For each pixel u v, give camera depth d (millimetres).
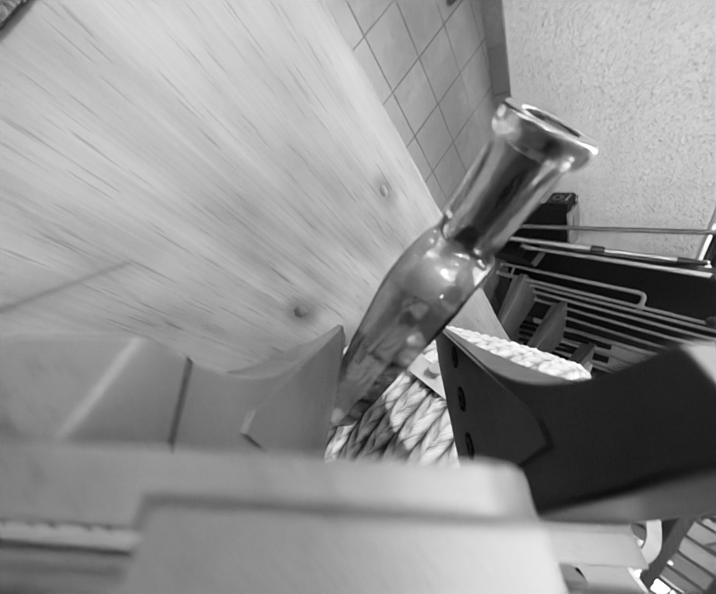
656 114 1125
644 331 1682
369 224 267
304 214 224
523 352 244
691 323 1549
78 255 153
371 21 975
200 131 169
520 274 1940
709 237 1384
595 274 1717
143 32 143
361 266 276
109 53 138
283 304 237
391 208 278
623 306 1751
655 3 942
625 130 1223
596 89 1194
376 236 276
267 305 228
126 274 168
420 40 1116
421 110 1221
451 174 1462
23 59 124
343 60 207
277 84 186
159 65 150
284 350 251
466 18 1224
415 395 196
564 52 1180
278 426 67
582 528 56
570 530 55
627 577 94
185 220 178
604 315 1896
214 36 160
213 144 175
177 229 176
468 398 91
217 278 199
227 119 175
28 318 148
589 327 2064
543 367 205
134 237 165
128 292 171
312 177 219
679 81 1025
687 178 1196
